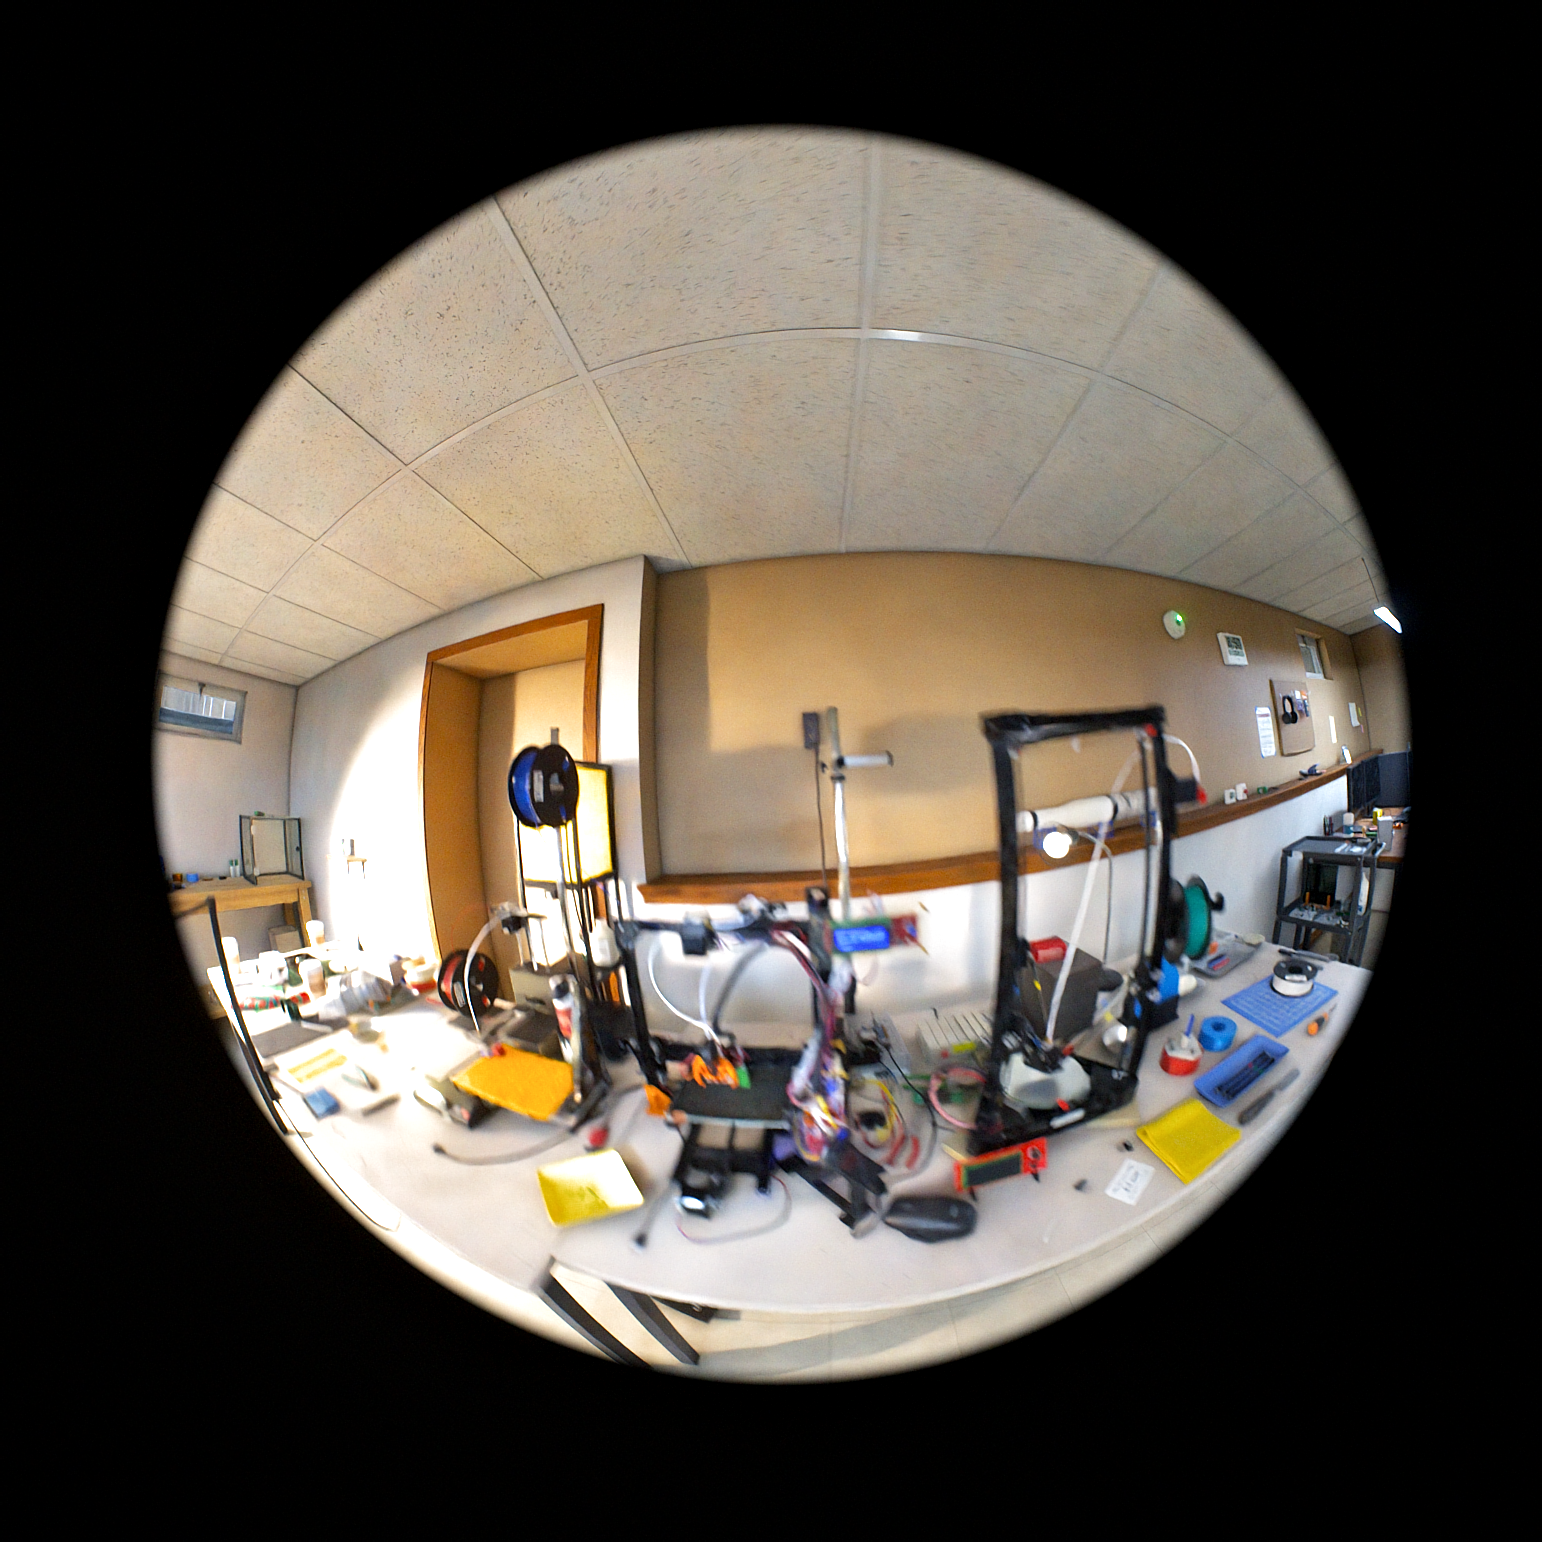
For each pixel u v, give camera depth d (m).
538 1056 0.623
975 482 0.963
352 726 1.377
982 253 0.269
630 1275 0.185
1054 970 0.663
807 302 0.438
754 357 0.573
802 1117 0.549
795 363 0.594
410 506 0.716
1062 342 0.416
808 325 0.494
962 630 1.334
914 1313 0.270
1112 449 0.684
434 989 0.858
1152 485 0.762
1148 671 1.255
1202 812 1.072
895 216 0.231
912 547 1.357
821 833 1.176
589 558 1.261
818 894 0.632
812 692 1.350
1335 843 0.628
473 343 0.354
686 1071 0.617
